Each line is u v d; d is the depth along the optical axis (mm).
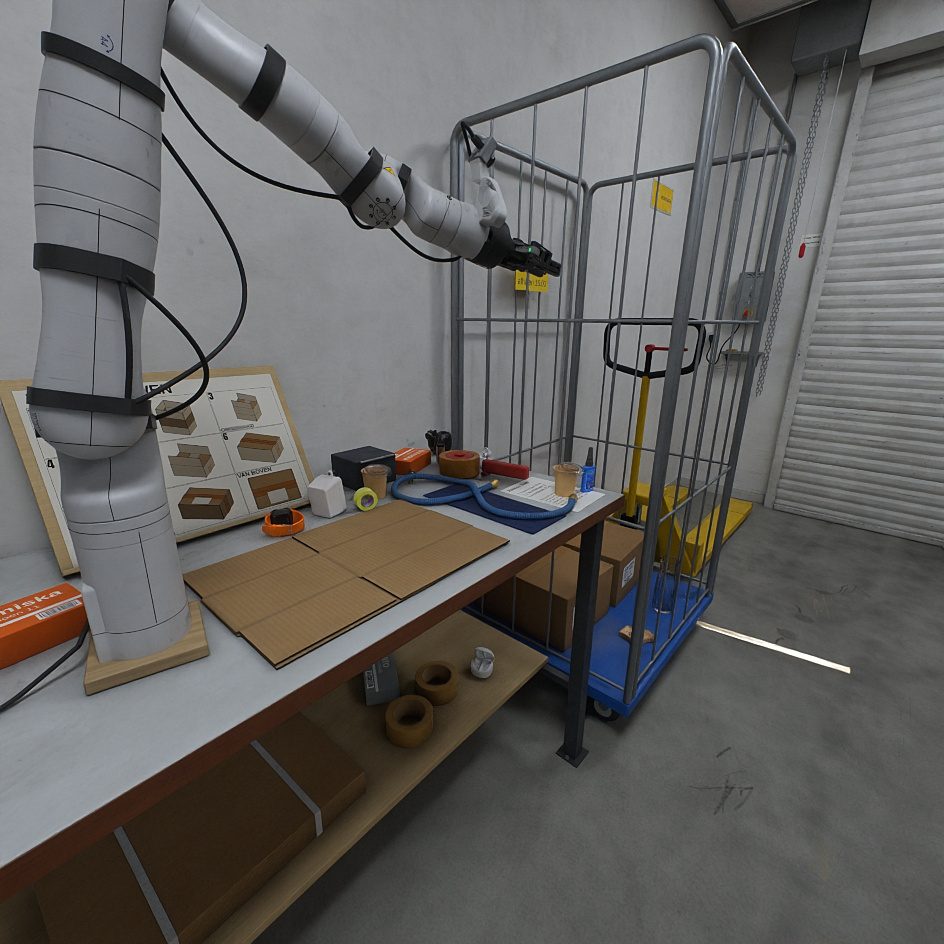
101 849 840
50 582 749
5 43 728
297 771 978
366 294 1267
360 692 1257
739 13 2514
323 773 974
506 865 1109
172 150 506
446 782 1300
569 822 1203
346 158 594
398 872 1093
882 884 1094
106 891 781
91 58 404
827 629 1975
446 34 1291
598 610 1696
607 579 1697
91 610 531
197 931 752
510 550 865
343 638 623
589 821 1207
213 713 505
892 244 2619
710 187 2914
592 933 993
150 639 558
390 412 1411
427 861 1115
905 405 2710
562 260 1835
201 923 755
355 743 1108
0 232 759
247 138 985
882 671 1746
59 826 396
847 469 2931
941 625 2020
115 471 533
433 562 804
